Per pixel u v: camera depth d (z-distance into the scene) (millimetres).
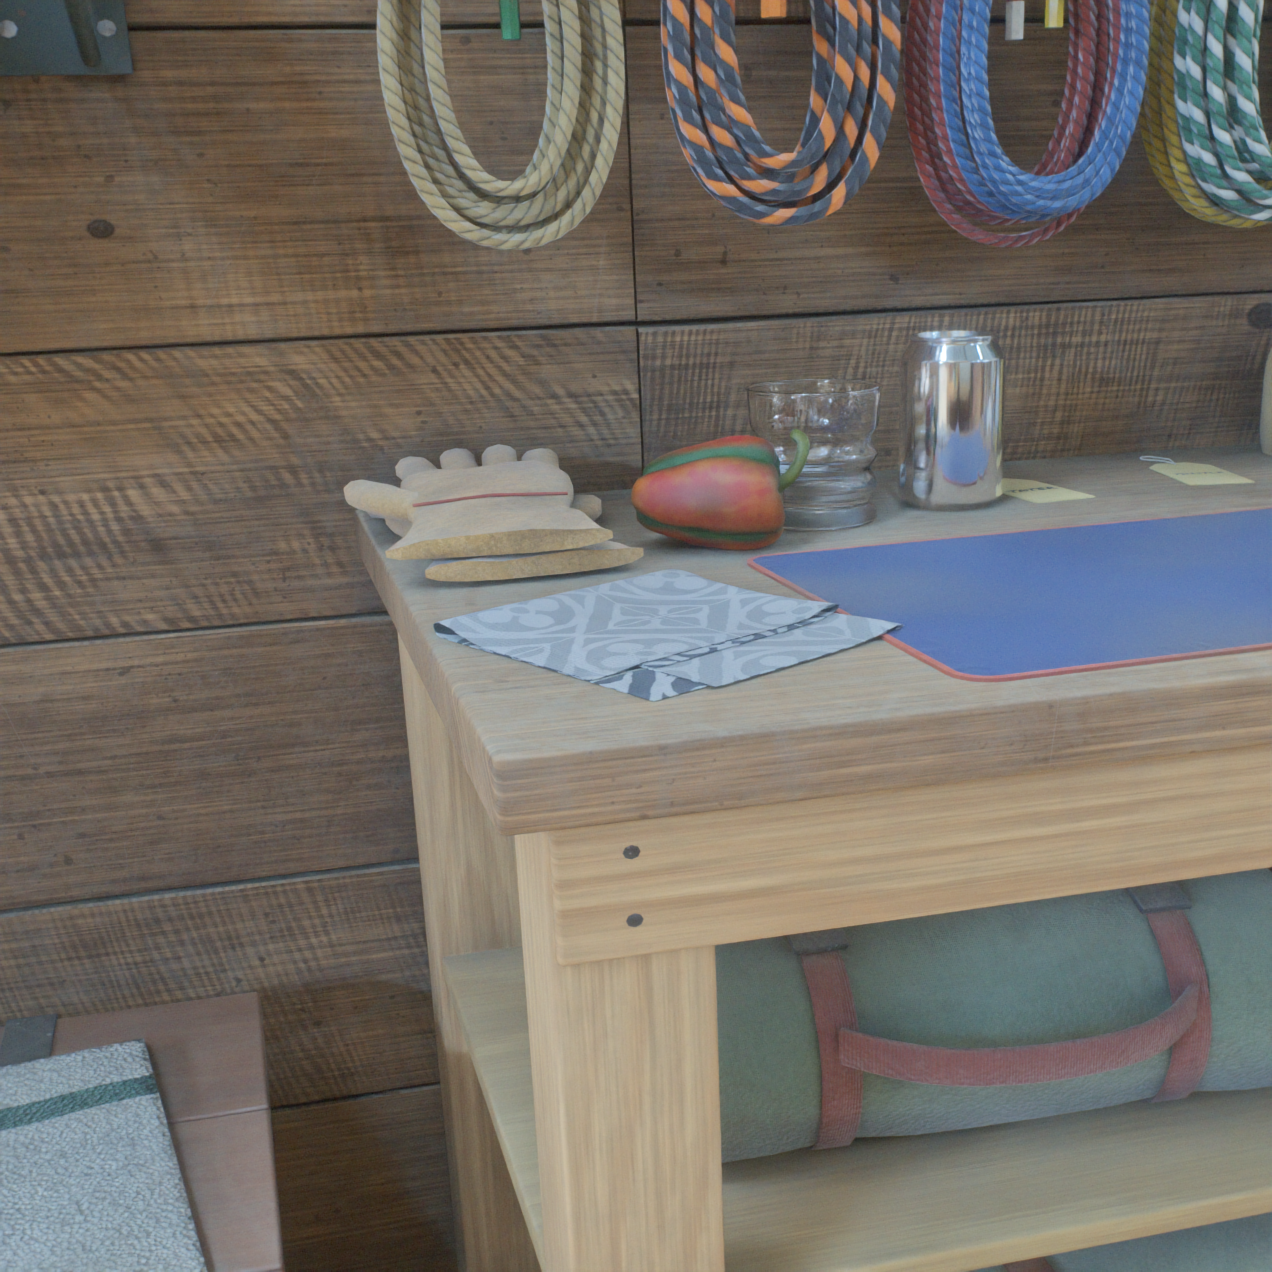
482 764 631
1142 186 1198
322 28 1059
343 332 1090
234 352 1075
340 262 1076
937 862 688
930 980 864
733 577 884
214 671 1138
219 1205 889
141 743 1141
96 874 1162
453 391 1119
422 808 1119
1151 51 1040
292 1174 1279
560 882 647
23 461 1064
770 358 1167
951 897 696
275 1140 1266
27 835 1141
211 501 1101
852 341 1178
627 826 647
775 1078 844
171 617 1119
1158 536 944
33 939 1166
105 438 1072
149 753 1145
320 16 1026
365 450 1116
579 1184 698
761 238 1140
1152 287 1225
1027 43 1144
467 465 1048
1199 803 713
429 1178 1311
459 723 686
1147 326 1232
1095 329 1223
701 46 928
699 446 941
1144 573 855
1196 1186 859
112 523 1090
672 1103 697
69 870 1157
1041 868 703
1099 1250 942
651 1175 706
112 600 1106
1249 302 1247
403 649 1110
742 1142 859
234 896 1194
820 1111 858
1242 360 1261
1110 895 913
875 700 661
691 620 781
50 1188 893
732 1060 840
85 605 1102
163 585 1111
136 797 1152
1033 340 1213
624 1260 716
